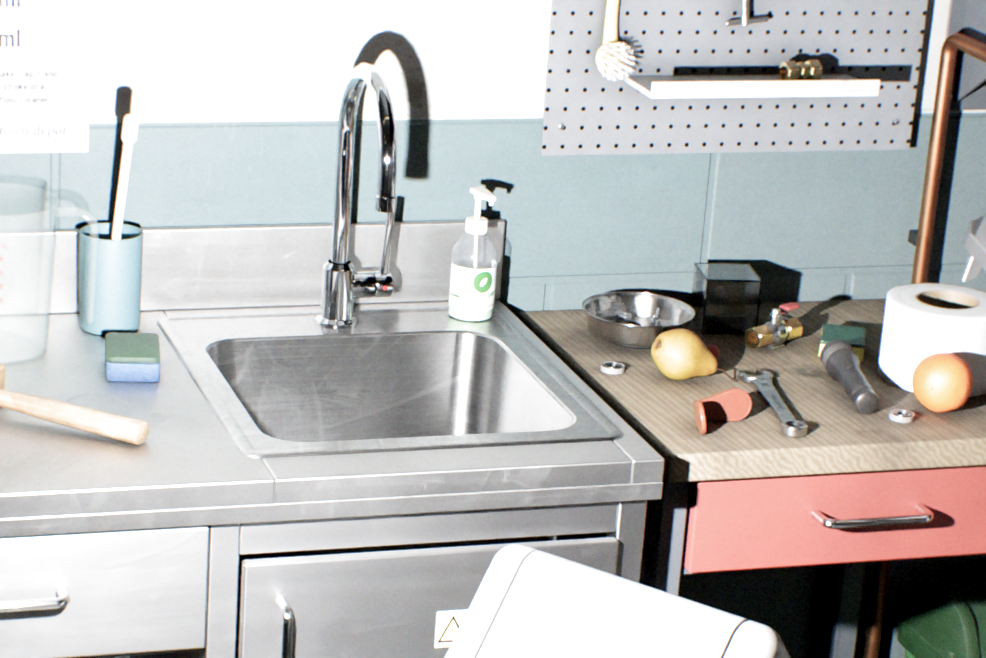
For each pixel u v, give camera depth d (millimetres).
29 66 3312
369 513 2977
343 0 3410
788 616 3938
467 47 3482
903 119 3679
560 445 3085
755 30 3567
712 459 3153
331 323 3433
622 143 3567
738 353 3512
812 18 3585
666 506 3198
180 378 3223
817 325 3649
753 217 3691
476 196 3459
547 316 3613
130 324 3363
